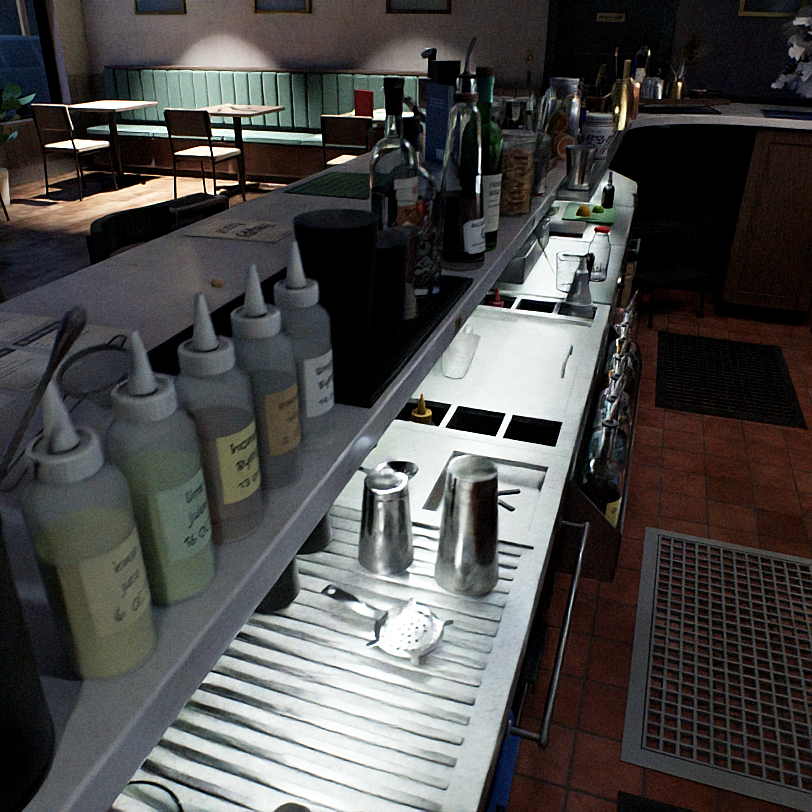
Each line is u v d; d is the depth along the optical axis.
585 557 1.388
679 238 4.356
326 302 0.790
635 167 4.162
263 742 0.785
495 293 2.012
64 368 0.768
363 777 0.749
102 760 0.414
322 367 0.682
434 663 0.886
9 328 0.993
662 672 1.825
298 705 0.829
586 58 6.420
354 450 0.738
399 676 0.864
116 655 0.456
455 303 1.091
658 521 2.395
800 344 3.745
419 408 1.439
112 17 7.601
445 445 1.333
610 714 1.716
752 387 3.279
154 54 7.636
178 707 0.485
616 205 3.119
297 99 7.150
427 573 1.027
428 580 1.019
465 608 0.965
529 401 1.516
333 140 5.590
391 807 0.720
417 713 0.821
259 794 0.730
